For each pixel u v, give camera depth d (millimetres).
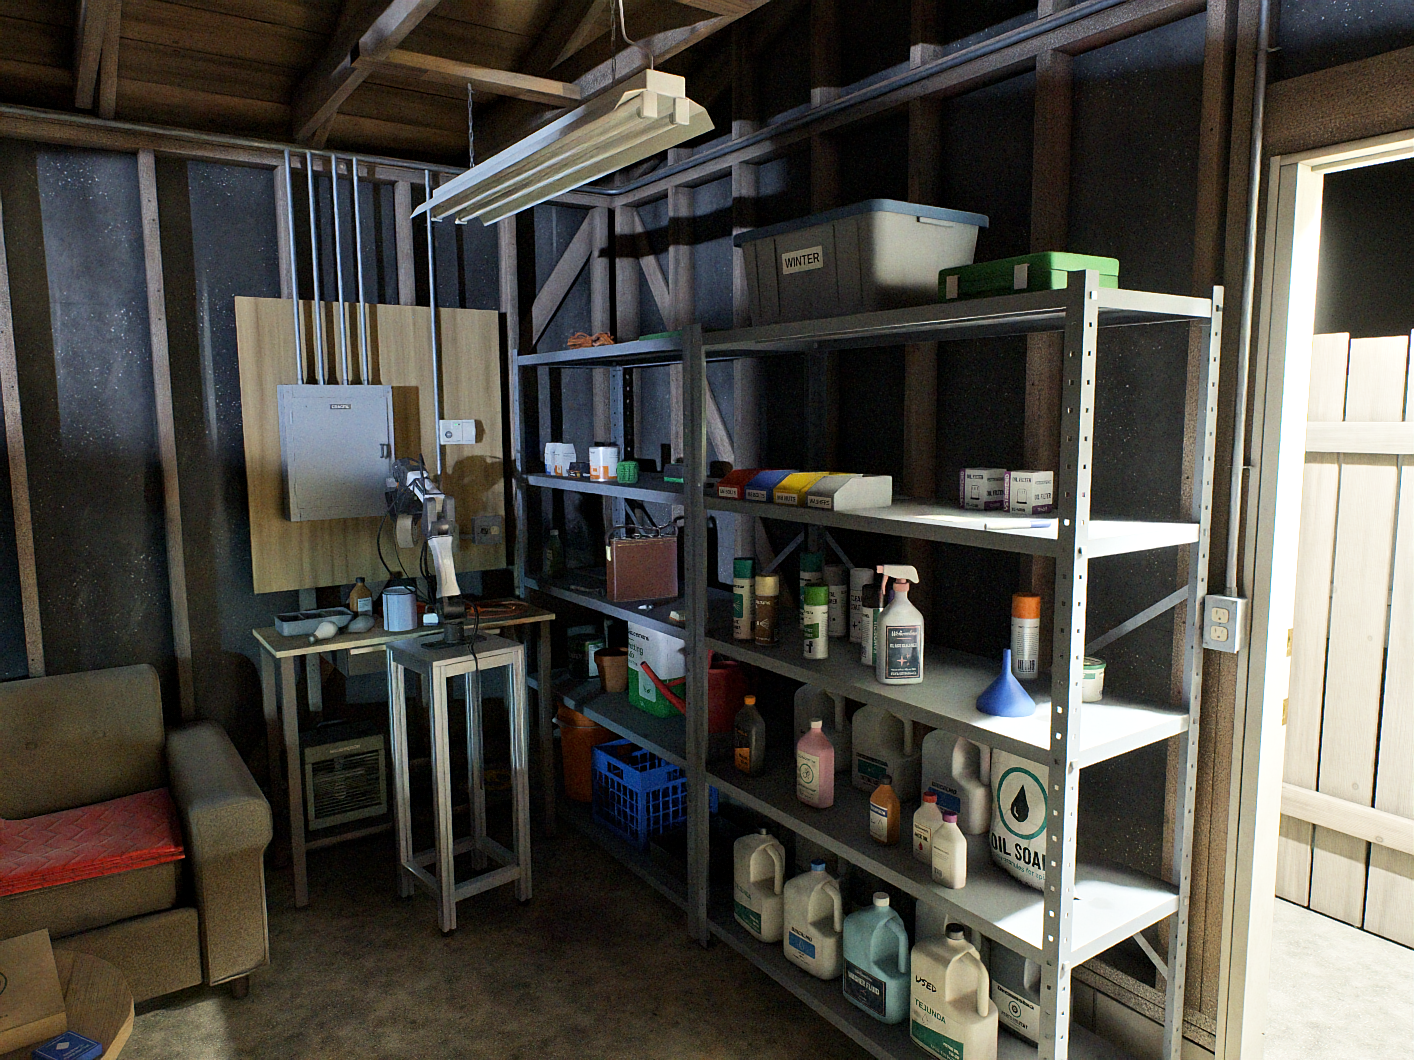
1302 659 3016
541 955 2835
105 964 1977
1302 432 1958
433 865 3405
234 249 3259
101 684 2930
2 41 2733
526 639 3825
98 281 3050
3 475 2958
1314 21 1864
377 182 3481
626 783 3312
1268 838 2019
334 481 3312
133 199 3081
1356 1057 2363
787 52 3125
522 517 3858
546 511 4009
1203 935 2097
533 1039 2455
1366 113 1728
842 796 2599
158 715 2999
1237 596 1974
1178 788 2081
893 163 2785
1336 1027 2478
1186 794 2033
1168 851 2148
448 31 3036
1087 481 1728
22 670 3032
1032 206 2312
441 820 2886
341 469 3321
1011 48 2326
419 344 3537
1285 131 1840
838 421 3057
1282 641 1970
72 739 2864
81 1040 1707
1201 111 1968
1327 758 2976
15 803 2768
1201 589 1988
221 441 3292
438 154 3680
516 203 2718
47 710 2840
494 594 3912
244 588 3376
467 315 3629
